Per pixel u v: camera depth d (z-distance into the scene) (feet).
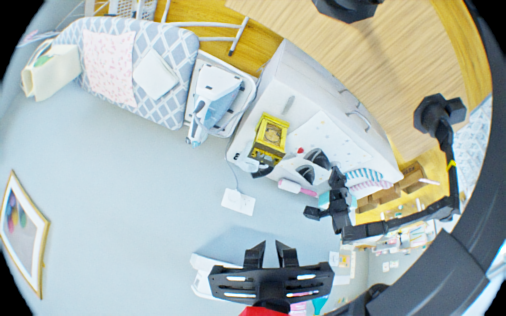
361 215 10.435
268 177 2.763
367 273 12.868
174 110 1.741
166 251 1.668
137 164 1.955
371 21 0.865
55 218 0.947
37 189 0.825
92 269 1.035
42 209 0.814
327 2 0.851
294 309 1.583
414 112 1.415
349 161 2.031
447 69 0.767
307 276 1.622
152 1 2.070
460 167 4.151
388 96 1.435
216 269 0.573
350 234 1.093
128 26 0.842
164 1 2.285
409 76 1.129
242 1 0.996
